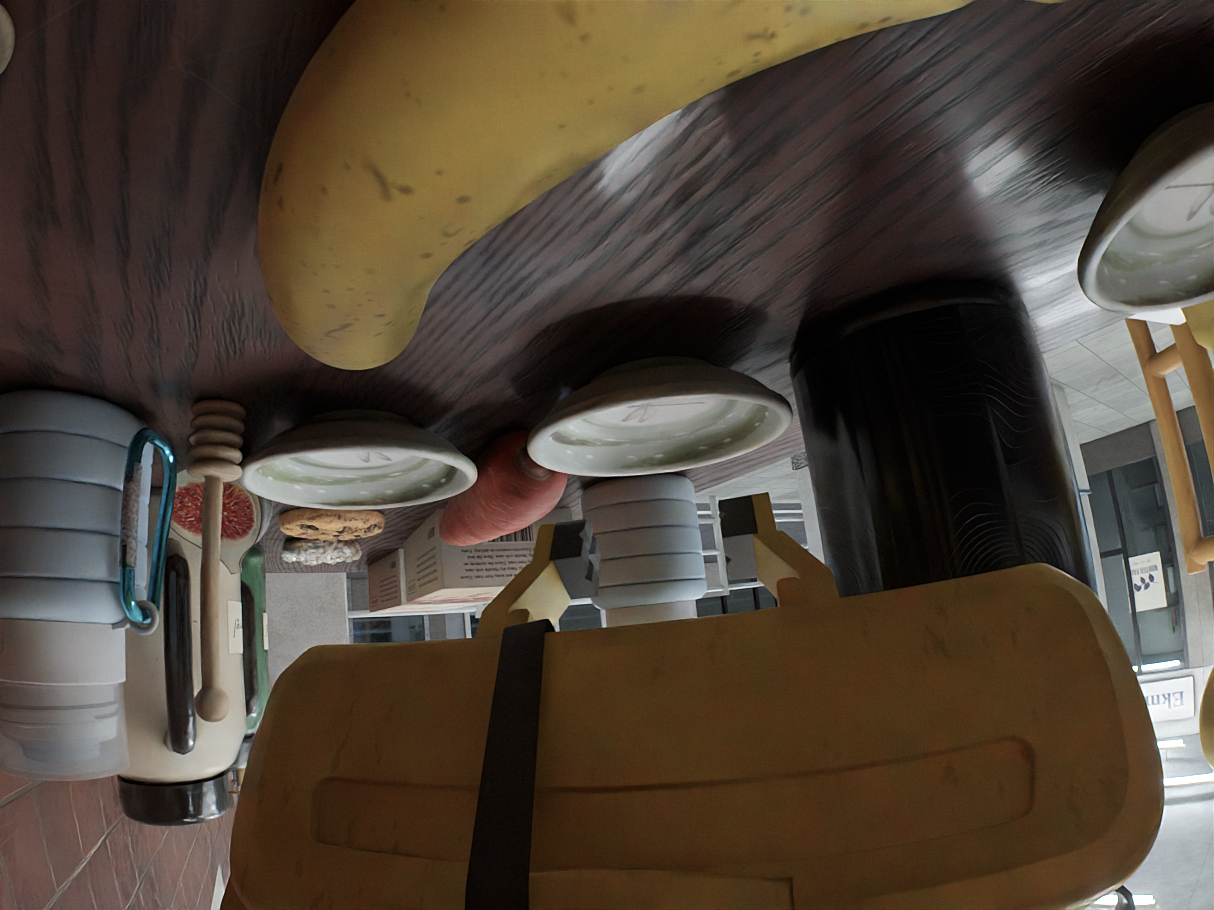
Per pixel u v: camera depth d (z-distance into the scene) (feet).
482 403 0.738
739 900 0.244
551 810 0.339
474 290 0.487
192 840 2.274
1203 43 0.179
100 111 0.229
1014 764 0.274
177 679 0.744
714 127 0.328
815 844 0.282
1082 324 0.624
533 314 0.538
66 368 0.480
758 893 0.249
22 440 0.471
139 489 0.563
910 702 0.319
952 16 0.234
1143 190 0.259
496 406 0.753
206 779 0.888
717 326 0.595
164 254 0.364
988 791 0.269
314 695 0.444
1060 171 0.350
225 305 0.445
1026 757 0.274
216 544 0.597
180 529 0.776
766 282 0.516
